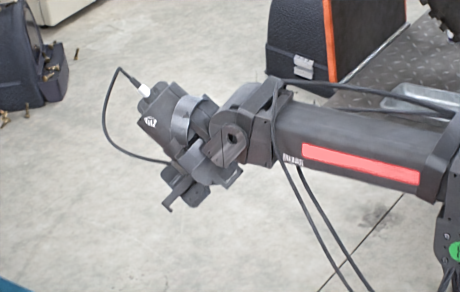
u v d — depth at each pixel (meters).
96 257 2.839
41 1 4.166
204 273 2.717
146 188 3.116
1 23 3.588
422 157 0.908
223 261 2.752
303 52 3.482
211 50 3.903
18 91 3.641
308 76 3.491
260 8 4.194
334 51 2.446
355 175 0.951
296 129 0.956
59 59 3.807
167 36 4.068
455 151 0.907
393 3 2.663
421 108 2.342
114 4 4.438
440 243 0.927
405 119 2.316
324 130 0.947
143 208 3.023
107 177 3.200
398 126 0.949
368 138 0.933
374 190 2.951
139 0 4.439
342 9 2.434
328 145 0.946
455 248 0.921
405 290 2.549
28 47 3.602
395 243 2.722
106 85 3.759
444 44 2.619
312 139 0.951
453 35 2.406
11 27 3.579
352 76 2.536
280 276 2.665
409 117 2.302
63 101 3.693
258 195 3.006
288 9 3.493
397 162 0.920
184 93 1.043
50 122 3.566
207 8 4.264
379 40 2.642
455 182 0.882
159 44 4.012
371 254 2.695
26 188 3.204
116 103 3.625
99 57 3.980
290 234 2.819
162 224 2.939
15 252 2.907
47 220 3.031
